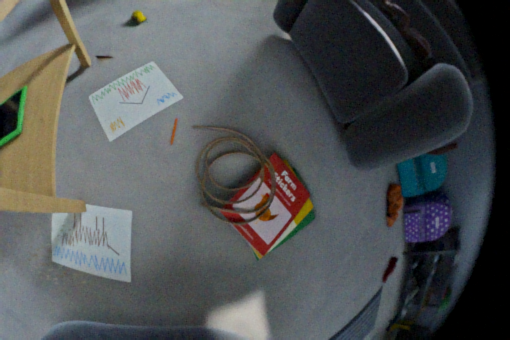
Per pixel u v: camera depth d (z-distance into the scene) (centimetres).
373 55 28.2
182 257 42.6
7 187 28.4
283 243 46.1
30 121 34.7
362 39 29.6
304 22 50.6
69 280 35.2
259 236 44.6
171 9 74.3
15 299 25.1
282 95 62.6
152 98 55.7
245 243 45.4
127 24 67.6
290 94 63.4
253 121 57.2
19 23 70.5
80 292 34.6
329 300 39.3
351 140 45.7
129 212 44.7
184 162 50.6
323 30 43.2
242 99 59.4
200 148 52.4
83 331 22.9
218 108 57.2
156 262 41.4
